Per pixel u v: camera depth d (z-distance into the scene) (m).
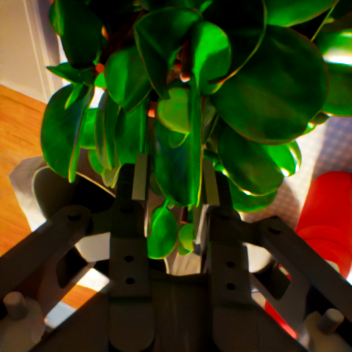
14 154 1.867
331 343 0.109
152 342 0.086
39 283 0.112
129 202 0.131
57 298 0.126
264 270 0.139
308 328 0.112
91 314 0.100
